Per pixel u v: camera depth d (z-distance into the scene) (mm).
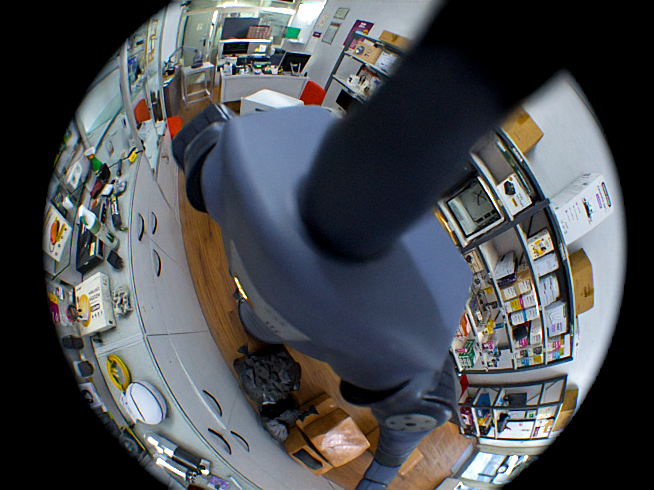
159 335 422
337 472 838
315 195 83
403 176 52
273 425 782
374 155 51
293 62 1898
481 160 1052
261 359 1046
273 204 101
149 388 216
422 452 1146
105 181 349
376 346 99
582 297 331
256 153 111
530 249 742
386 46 905
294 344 227
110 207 340
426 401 121
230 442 363
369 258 110
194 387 453
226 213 152
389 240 89
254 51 2210
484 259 1064
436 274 133
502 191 835
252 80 1805
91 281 208
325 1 1073
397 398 121
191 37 1232
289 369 1083
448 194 1421
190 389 418
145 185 597
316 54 1992
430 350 103
